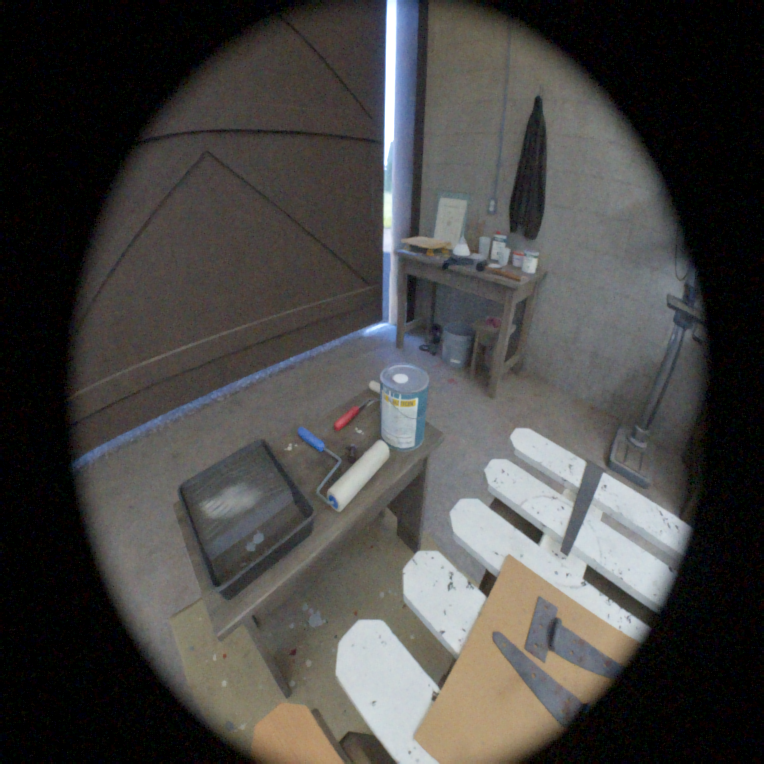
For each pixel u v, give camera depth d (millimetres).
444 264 2168
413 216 2733
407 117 2400
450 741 293
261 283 2210
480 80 2082
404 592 436
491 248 2491
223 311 2064
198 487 772
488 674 348
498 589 435
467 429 1985
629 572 443
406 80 2283
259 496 787
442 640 392
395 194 2762
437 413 2112
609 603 408
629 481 1628
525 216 2123
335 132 2184
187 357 1938
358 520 809
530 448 683
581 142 1751
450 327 2712
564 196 1952
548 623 390
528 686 333
